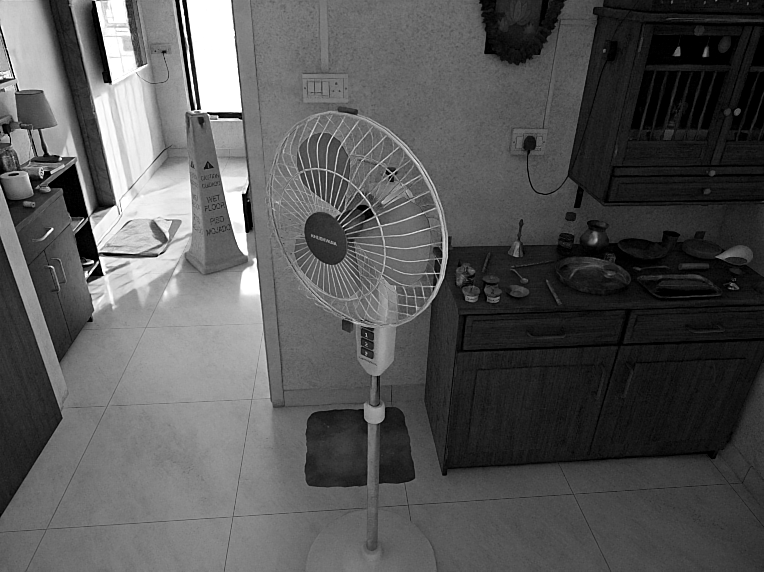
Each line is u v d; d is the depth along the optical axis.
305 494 1.977
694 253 2.027
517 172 1.967
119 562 1.736
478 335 1.738
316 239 1.044
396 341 2.275
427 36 1.720
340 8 1.658
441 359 2.015
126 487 1.986
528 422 1.941
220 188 3.297
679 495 2.012
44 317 2.383
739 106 1.916
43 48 3.317
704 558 1.794
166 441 2.183
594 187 1.789
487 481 2.047
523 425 1.946
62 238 2.564
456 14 1.697
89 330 2.836
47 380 2.157
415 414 2.350
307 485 2.012
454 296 1.747
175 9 4.914
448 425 1.935
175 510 1.907
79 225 3.048
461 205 2.008
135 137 4.582
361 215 1.076
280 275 2.075
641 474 2.093
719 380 1.932
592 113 1.788
